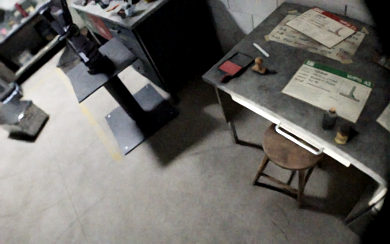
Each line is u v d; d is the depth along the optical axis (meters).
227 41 1.863
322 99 0.725
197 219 1.391
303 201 1.183
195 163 1.630
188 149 1.726
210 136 1.711
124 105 1.954
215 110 1.836
